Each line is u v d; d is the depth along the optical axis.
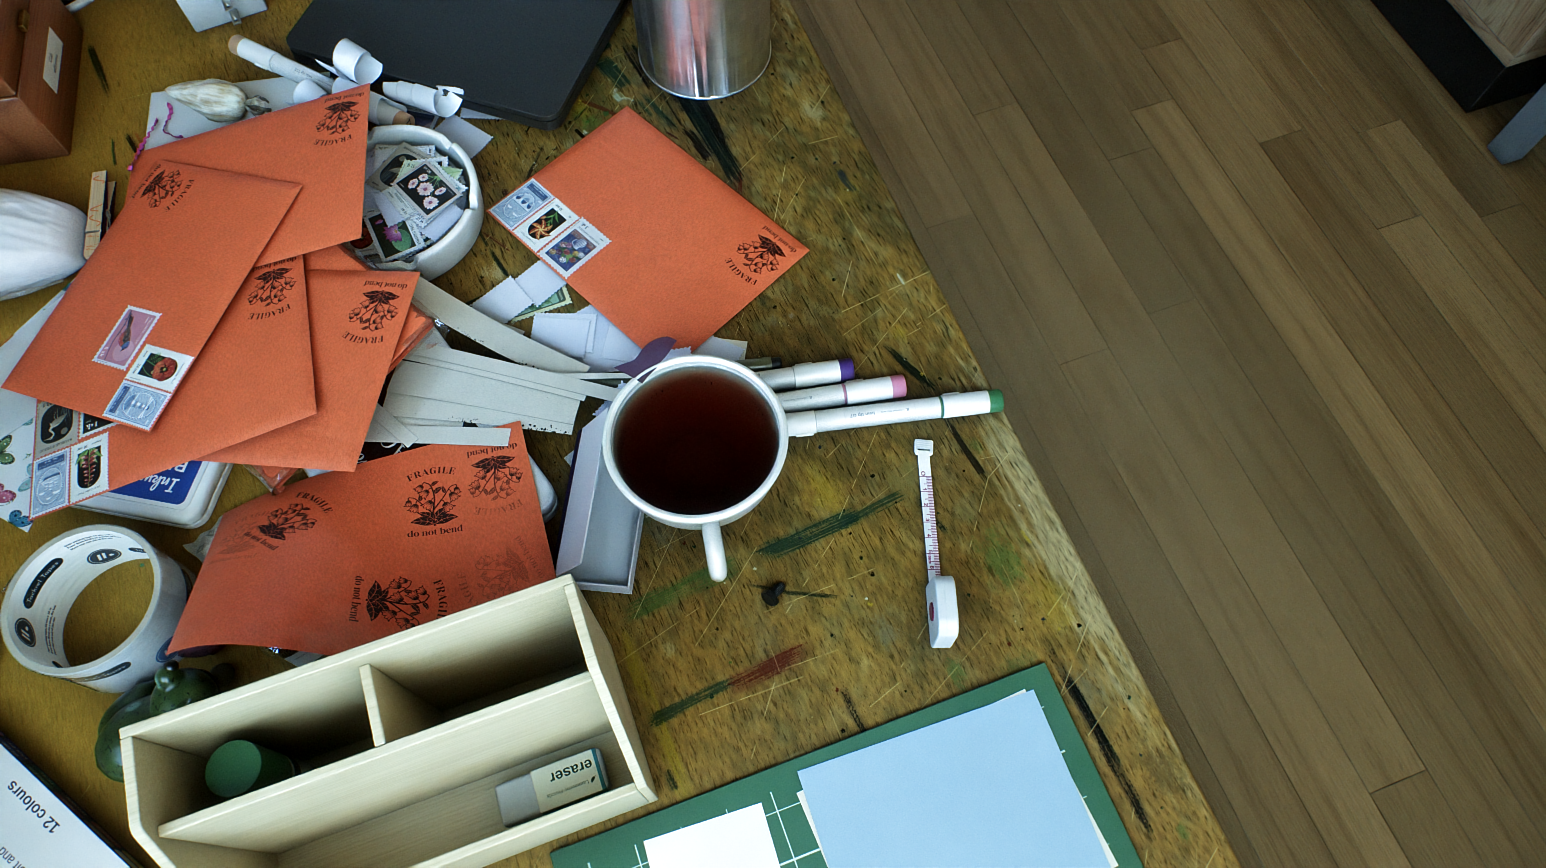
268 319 0.636
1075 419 1.494
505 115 0.753
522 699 0.460
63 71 0.754
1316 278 1.599
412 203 0.692
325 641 0.528
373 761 0.452
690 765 0.567
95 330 0.657
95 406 0.629
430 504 0.604
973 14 1.832
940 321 0.688
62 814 0.539
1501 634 1.363
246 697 0.451
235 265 0.654
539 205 0.723
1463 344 1.551
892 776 0.561
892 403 0.647
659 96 0.769
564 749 0.565
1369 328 1.561
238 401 0.612
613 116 0.759
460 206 0.702
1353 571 1.399
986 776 0.562
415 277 0.634
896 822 0.551
